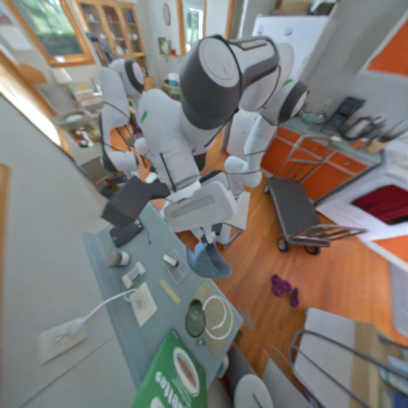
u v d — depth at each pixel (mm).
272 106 352
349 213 1437
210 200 197
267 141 482
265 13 1277
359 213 1359
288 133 1581
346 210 1445
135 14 2271
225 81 124
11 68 1496
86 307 377
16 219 355
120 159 525
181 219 255
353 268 1358
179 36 2363
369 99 1205
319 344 820
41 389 202
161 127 183
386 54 898
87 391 251
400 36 823
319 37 897
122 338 400
